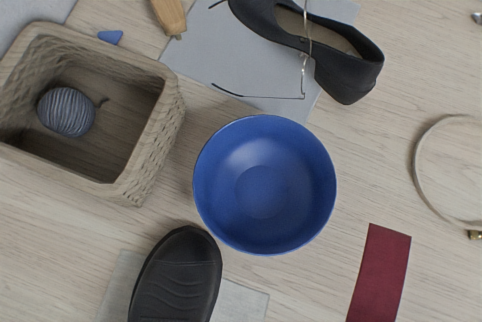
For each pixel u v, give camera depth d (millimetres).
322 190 437
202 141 492
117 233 456
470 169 499
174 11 498
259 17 514
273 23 508
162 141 435
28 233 451
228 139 447
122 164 471
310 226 422
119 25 533
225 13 546
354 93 460
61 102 431
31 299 431
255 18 518
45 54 456
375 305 447
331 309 444
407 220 477
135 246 452
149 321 372
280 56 531
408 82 530
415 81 531
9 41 456
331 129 505
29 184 467
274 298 444
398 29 554
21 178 468
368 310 445
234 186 471
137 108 492
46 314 428
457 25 560
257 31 533
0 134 430
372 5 563
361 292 450
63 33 415
